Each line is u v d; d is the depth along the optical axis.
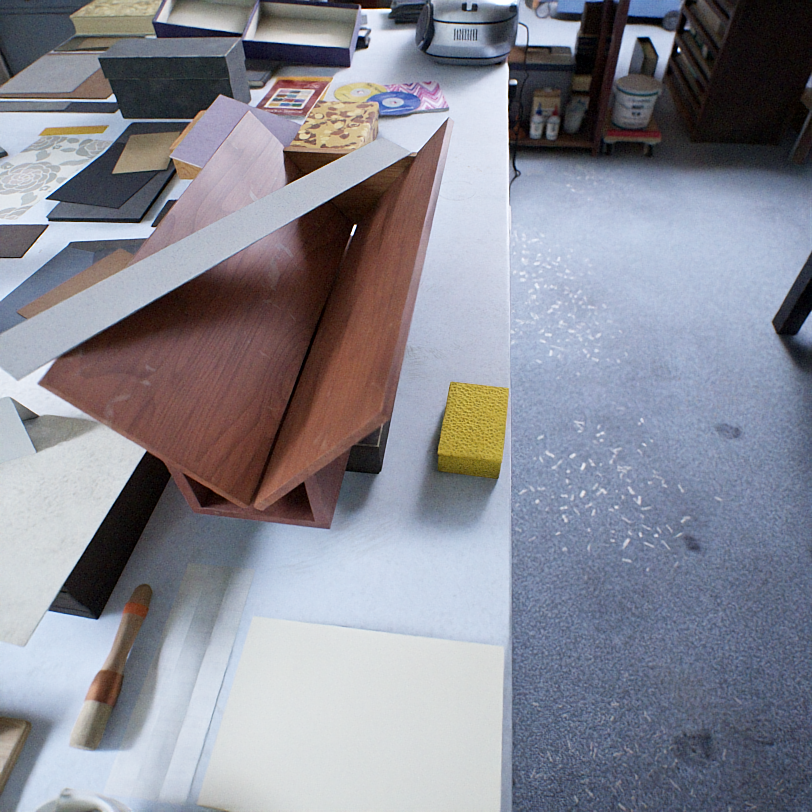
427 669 0.471
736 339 1.925
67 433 0.567
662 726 1.180
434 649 0.482
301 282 0.654
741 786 1.106
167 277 0.487
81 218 0.961
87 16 1.597
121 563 0.550
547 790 1.113
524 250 2.286
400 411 0.677
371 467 0.604
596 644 1.292
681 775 1.122
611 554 1.433
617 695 1.221
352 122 1.062
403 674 0.469
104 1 1.692
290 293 0.633
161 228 0.531
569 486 1.566
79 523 0.500
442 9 1.303
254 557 0.560
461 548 0.561
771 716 1.184
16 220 0.980
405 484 0.611
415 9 1.589
